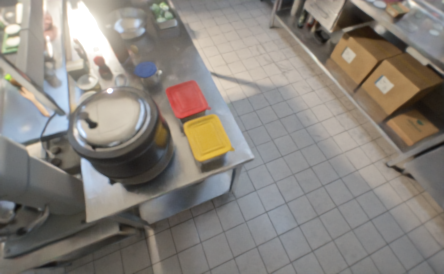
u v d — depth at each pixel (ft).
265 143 6.572
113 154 2.084
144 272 4.813
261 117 7.065
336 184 5.969
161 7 5.025
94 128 2.106
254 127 6.859
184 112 3.179
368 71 6.453
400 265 5.013
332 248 5.156
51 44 4.449
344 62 7.123
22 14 3.257
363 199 5.776
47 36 4.249
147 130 2.232
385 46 6.415
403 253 5.142
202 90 3.788
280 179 6.000
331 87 7.829
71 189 3.298
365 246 5.197
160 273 4.811
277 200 5.702
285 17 8.755
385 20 4.956
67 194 3.152
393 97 6.037
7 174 2.203
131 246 5.067
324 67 7.310
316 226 5.399
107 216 2.725
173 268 4.865
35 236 3.458
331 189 5.893
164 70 4.015
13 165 2.319
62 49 4.090
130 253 4.993
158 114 2.365
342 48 7.011
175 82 3.868
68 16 4.794
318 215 5.536
